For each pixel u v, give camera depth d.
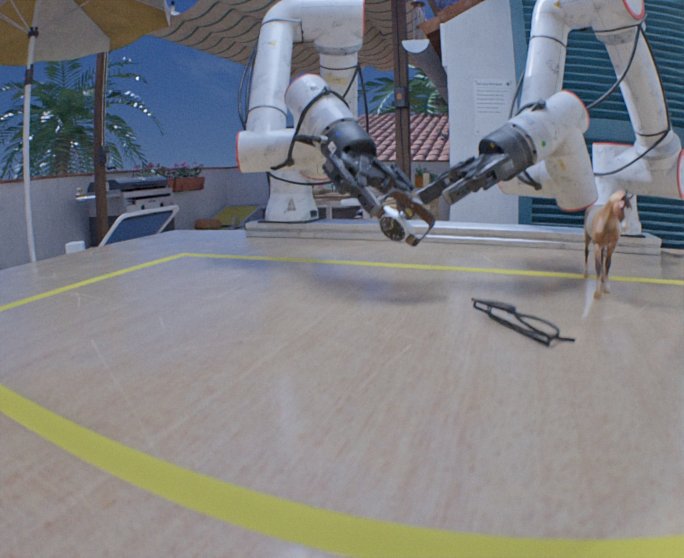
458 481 0.229
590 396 0.310
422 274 0.753
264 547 0.181
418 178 5.222
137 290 0.673
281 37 0.887
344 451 0.265
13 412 0.276
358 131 0.658
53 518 0.176
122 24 2.533
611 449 0.237
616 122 1.495
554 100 0.632
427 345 0.439
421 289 0.656
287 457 0.259
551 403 0.307
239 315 0.545
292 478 0.238
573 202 0.688
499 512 0.199
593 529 0.173
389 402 0.328
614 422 0.268
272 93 0.831
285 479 0.237
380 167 0.658
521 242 1.025
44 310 0.556
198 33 3.366
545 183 0.713
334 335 0.474
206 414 0.308
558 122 0.615
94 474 0.222
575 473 0.221
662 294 0.579
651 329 0.439
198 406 0.319
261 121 0.807
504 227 1.067
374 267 0.817
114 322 0.512
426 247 1.030
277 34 0.886
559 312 0.524
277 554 0.177
